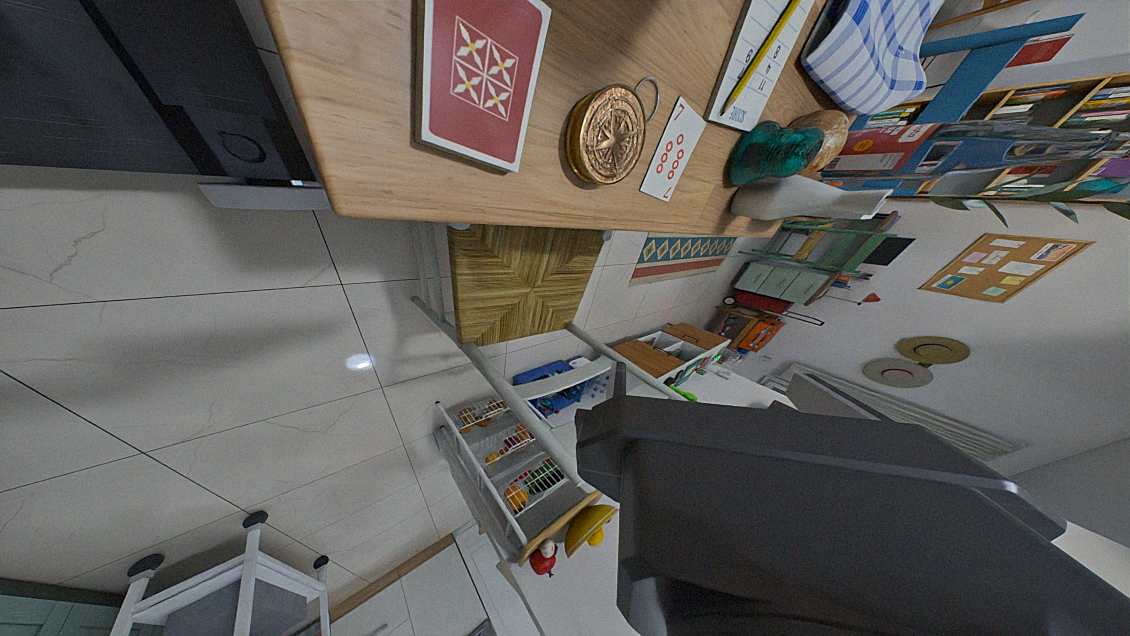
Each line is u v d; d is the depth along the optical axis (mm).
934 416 2460
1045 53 1641
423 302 873
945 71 1987
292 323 768
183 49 349
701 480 69
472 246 488
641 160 235
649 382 641
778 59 250
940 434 2420
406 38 115
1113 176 1635
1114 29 1566
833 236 2673
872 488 64
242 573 927
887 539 54
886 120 2102
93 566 858
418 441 1455
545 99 161
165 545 959
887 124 2098
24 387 556
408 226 790
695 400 1765
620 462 94
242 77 386
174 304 609
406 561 2443
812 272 2510
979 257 2102
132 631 910
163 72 351
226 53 368
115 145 373
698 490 67
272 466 1018
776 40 234
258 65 392
